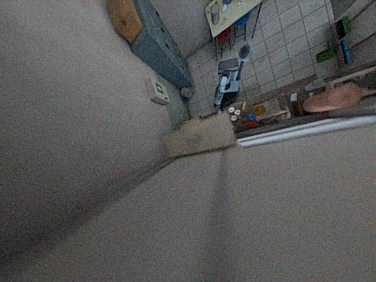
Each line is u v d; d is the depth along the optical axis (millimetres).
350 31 1451
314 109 1114
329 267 113
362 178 208
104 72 916
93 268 191
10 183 419
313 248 131
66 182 554
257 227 176
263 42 2033
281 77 2006
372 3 1185
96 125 752
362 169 230
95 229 304
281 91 1411
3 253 297
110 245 231
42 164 500
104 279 168
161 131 1479
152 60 1545
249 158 487
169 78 2105
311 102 1112
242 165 434
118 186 686
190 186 390
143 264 172
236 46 2233
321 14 1671
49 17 667
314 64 1794
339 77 1202
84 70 773
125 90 1078
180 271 149
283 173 299
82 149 647
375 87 1083
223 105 2551
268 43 2004
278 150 477
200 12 1819
